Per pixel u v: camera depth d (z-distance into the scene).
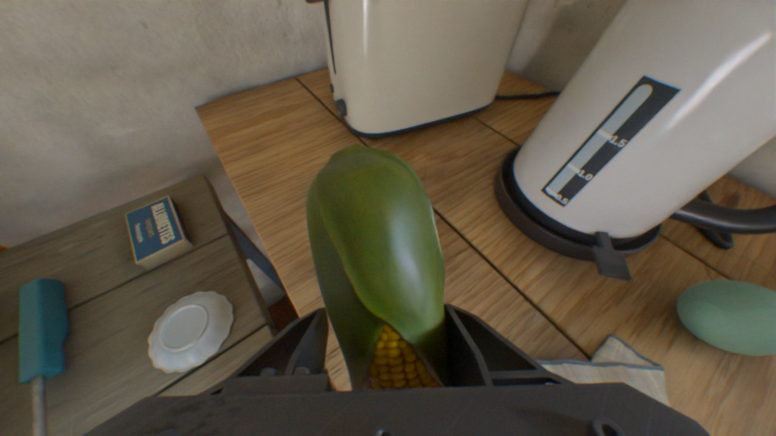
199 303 0.314
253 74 0.456
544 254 0.265
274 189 0.314
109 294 0.334
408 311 0.089
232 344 0.303
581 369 0.193
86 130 0.377
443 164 0.344
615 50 0.176
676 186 0.187
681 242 0.276
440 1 0.255
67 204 0.429
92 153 0.399
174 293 0.336
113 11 0.317
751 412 0.189
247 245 0.626
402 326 0.088
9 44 0.292
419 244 0.095
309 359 0.091
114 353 0.294
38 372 0.255
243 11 0.389
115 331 0.308
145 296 0.333
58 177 0.394
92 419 0.259
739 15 0.126
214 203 0.427
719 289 0.196
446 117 0.381
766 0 0.119
